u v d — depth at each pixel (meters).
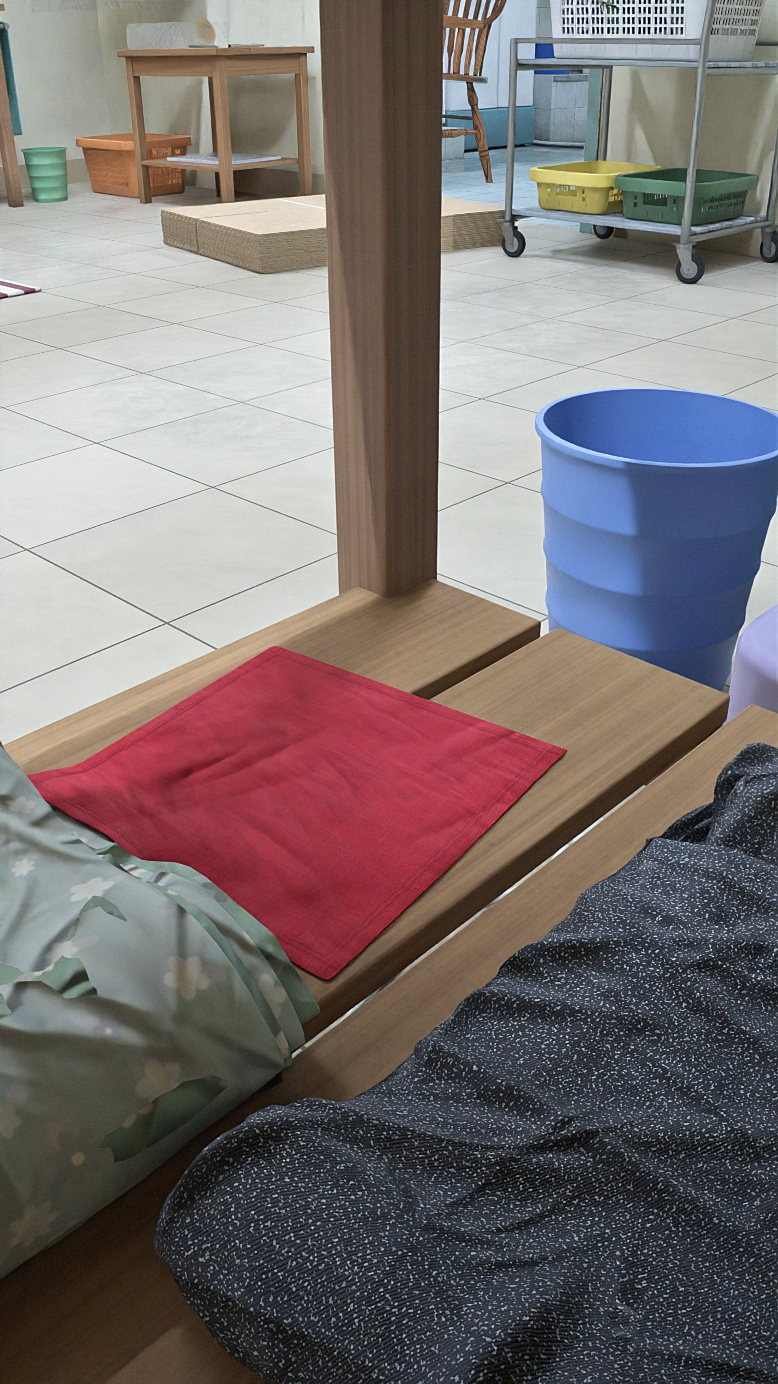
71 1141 0.336
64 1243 0.346
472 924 0.472
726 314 2.565
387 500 0.708
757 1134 0.348
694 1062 0.375
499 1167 0.341
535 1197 0.334
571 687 0.641
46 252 3.396
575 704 0.625
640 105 3.313
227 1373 0.311
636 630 1.006
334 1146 0.336
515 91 3.008
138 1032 0.360
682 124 3.245
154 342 2.361
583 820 0.549
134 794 0.550
